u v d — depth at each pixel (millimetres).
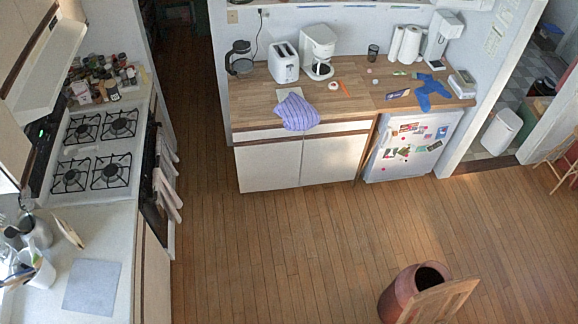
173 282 2370
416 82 2395
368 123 2309
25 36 1234
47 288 1399
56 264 1479
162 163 2227
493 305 2290
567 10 4229
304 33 2182
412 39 2350
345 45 2480
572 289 2325
